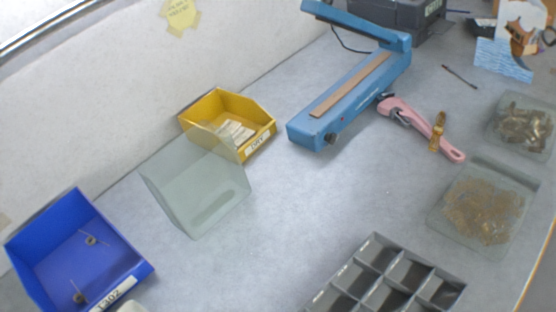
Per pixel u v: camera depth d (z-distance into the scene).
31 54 0.586
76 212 0.723
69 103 0.684
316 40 1.154
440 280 0.541
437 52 1.003
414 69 0.959
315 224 0.667
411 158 0.738
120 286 0.600
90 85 0.703
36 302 0.532
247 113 0.892
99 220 0.754
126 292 0.617
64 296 0.626
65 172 0.736
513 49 0.834
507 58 0.847
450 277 0.524
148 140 0.869
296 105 0.926
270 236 0.665
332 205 0.690
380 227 0.638
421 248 0.592
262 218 0.696
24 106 0.615
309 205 0.700
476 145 0.731
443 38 1.054
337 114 0.784
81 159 0.754
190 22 0.812
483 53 0.890
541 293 1.160
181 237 0.694
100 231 0.731
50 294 0.632
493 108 0.801
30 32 0.415
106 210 0.777
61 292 0.633
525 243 0.553
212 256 0.653
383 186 0.701
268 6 0.967
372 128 0.821
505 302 0.491
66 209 0.702
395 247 0.584
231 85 0.994
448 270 0.554
